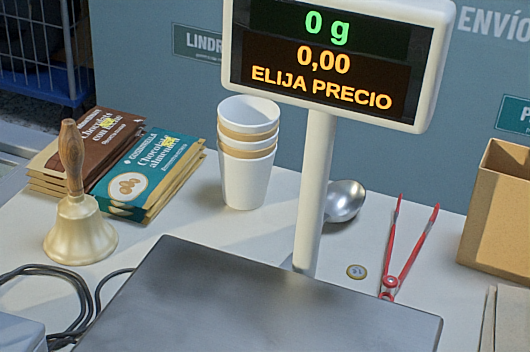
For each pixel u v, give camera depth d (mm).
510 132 1976
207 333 600
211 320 612
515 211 770
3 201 948
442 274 824
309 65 557
